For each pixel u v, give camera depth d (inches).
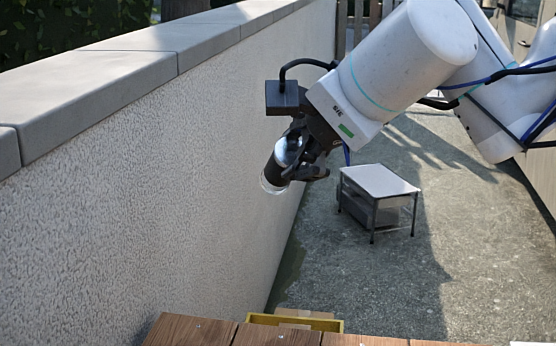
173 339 35.27
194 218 47.68
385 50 22.81
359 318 85.87
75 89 27.74
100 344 30.61
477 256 104.19
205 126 49.14
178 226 43.56
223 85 54.19
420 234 113.17
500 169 149.86
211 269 54.28
